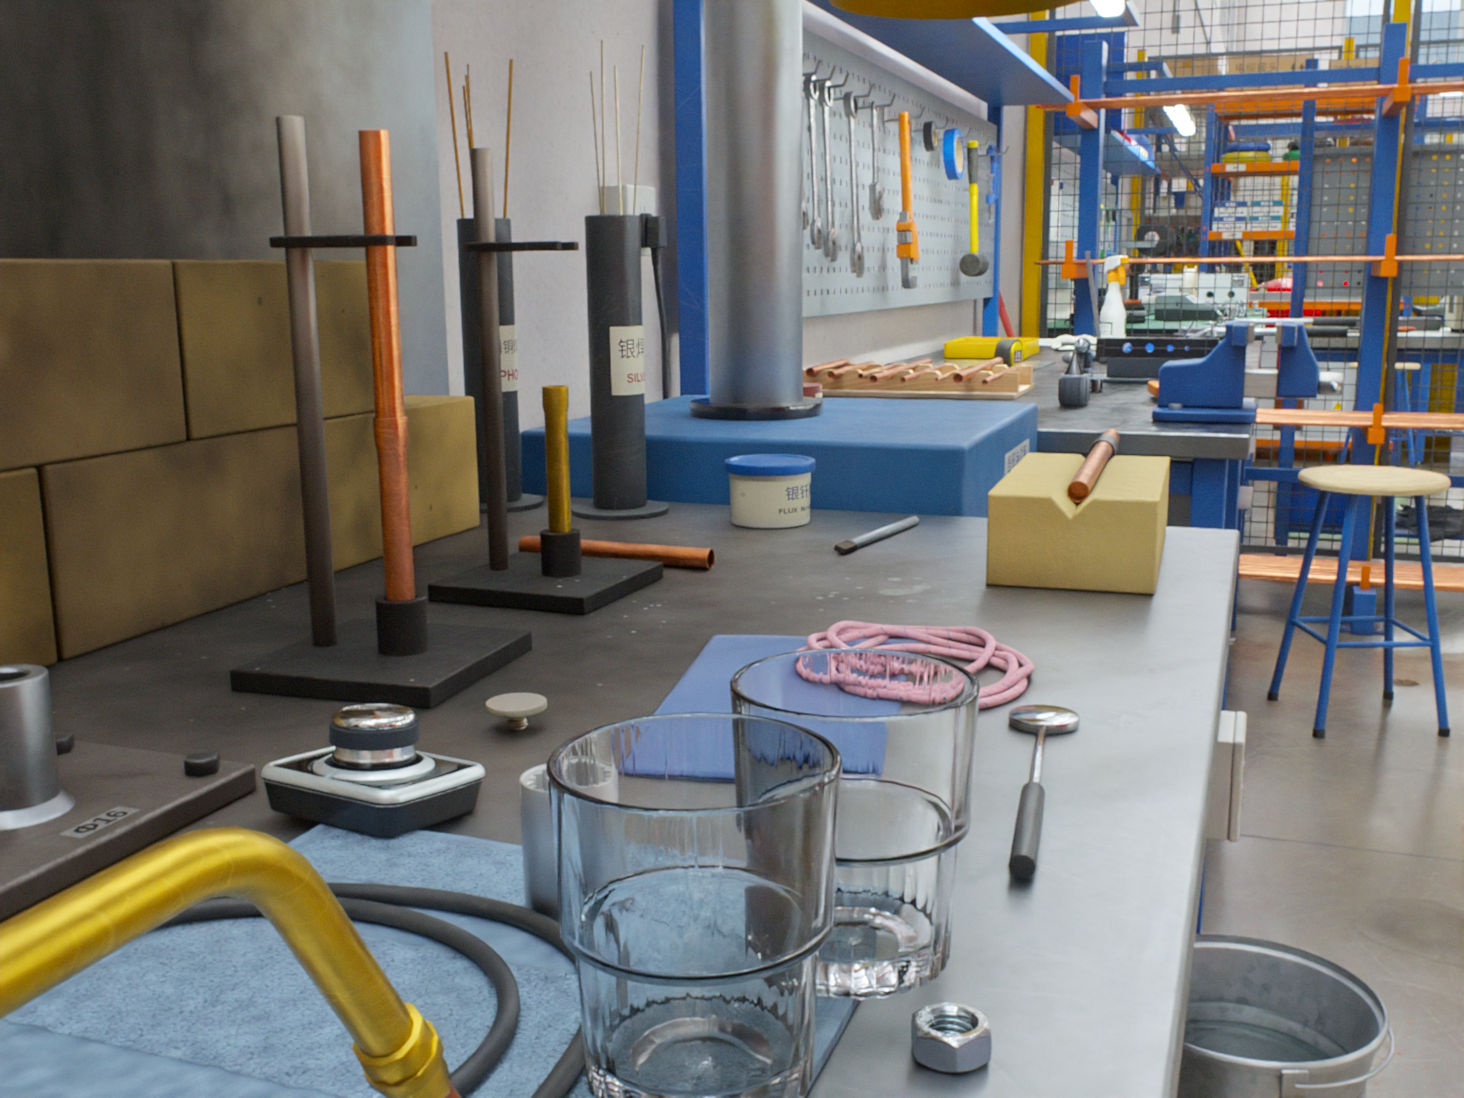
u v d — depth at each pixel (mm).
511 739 674
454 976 438
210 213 1091
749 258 1502
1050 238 4918
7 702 536
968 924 479
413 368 1364
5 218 915
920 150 3065
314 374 771
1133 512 950
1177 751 648
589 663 803
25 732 541
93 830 535
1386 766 2926
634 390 1269
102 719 710
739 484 1219
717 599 957
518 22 1536
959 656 802
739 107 1475
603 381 1263
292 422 998
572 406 1708
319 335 1020
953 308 3735
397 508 767
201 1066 390
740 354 1524
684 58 1863
